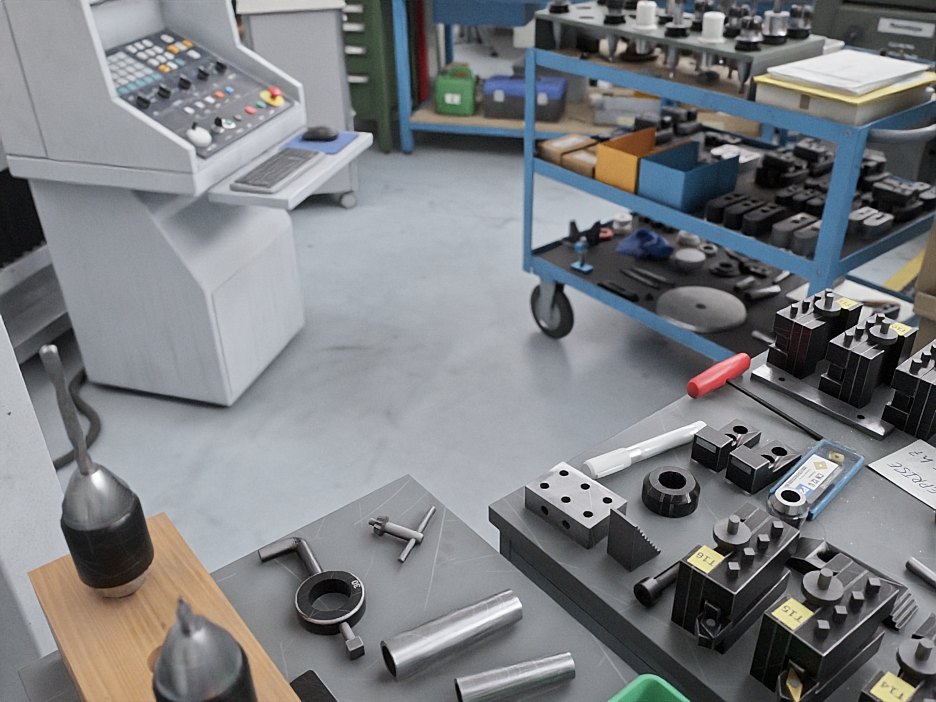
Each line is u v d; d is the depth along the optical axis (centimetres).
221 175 223.6
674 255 282.2
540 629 66.9
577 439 245.1
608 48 229.9
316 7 348.8
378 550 74.5
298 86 257.2
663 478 78.4
